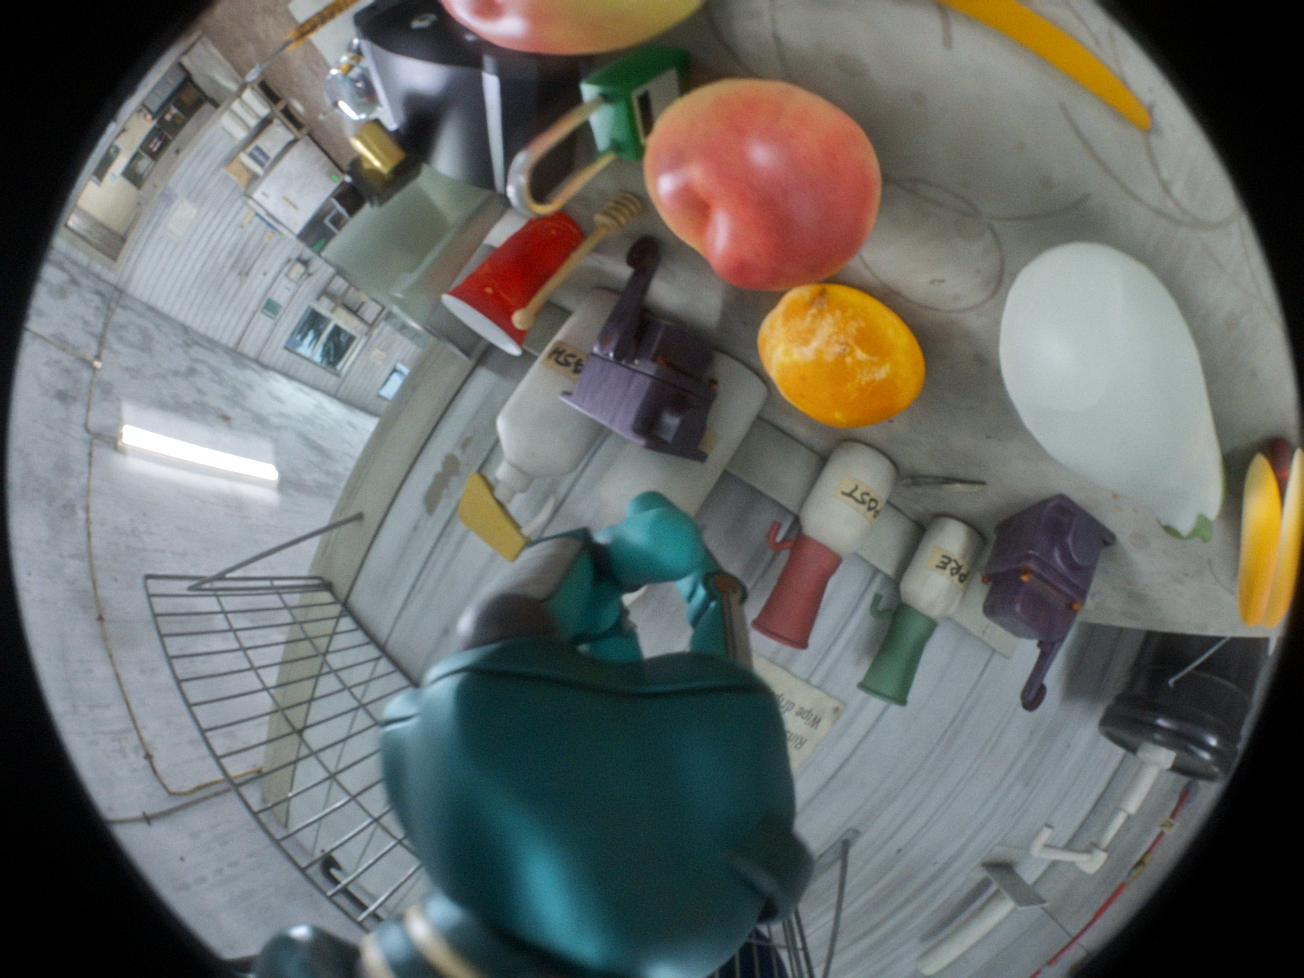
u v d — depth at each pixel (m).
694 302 0.303
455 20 0.084
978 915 0.210
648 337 0.265
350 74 0.117
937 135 0.079
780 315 0.200
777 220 0.094
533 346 0.487
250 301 2.637
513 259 0.260
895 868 0.340
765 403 0.402
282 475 1.967
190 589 0.229
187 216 1.270
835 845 0.363
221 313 2.332
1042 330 0.068
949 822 0.344
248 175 1.595
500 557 0.475
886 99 0.079
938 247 0.124
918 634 0.313
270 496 1.675
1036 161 0.058
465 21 0.053
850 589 0.428
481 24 0.055
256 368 2.944
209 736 0.433
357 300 4.113
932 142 0.083
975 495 0.270
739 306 0.271
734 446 0.355
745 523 0.453
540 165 0.173
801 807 0.386
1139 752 0.120
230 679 0.661
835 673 0.414
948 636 0.403
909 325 0.179
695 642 0.123
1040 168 0.059
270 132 1.352
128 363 0.856
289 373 3.680
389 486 0.500
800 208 0.090
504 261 0.259
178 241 1.327
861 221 0.096
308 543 1.671
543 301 0.214
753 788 0.053
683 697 0.059
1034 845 0.120
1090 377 0.056
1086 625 0.363
